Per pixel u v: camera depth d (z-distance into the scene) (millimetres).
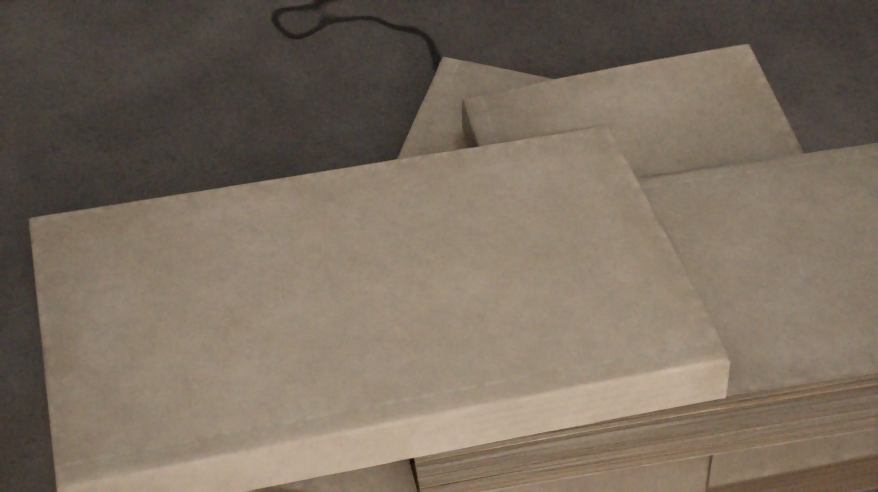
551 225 485
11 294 598
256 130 668
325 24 718
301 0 727
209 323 455
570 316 457
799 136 693
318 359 445
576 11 738
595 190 497
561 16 735
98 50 693
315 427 428
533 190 498
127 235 484
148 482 420
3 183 636
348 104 683
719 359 445
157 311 459
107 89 677
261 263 474
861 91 716
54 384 439
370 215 489
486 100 598
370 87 692
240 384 438
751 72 601
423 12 729
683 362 444
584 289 464
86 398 435
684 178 537
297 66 697
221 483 427
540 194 496
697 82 598
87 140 656
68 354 447
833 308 482
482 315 457
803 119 700
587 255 475
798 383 459
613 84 599
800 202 524
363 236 482
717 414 460
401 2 732
